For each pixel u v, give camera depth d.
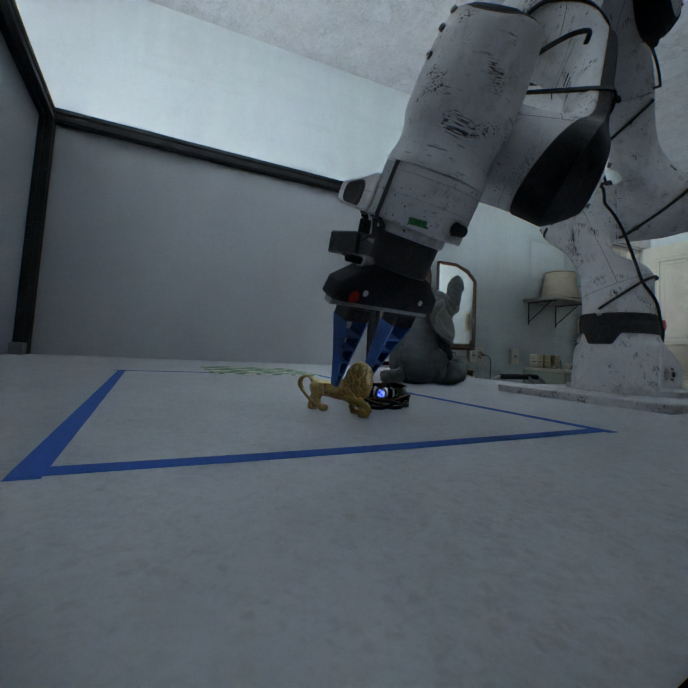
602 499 0.181
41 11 1.884
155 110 2.071
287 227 1.606
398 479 0.197
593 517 0.159
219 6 2.098
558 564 0.121
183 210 1.431
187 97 2.140
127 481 0.173
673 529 0.150
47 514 0.137
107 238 1.320
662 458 0.266
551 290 2.939
